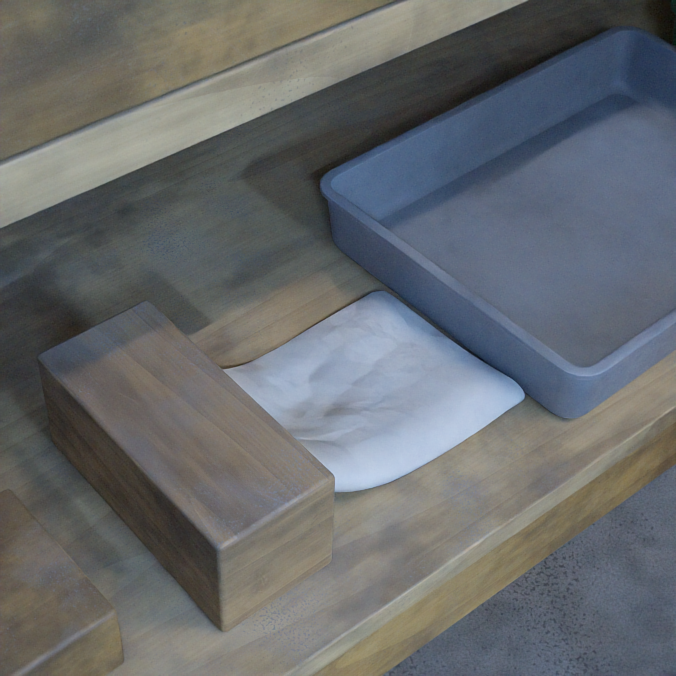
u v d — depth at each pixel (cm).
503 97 89.7
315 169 90.4
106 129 35.1
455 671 97.8
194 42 35.1
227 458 62.5
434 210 87.0
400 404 73.1
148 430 63.6
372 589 65.7
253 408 64.8
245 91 37.7
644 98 96.8
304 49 38.2
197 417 64.3
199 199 87.7
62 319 79.0
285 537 62.0
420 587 66.5
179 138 37.0
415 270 77.6
